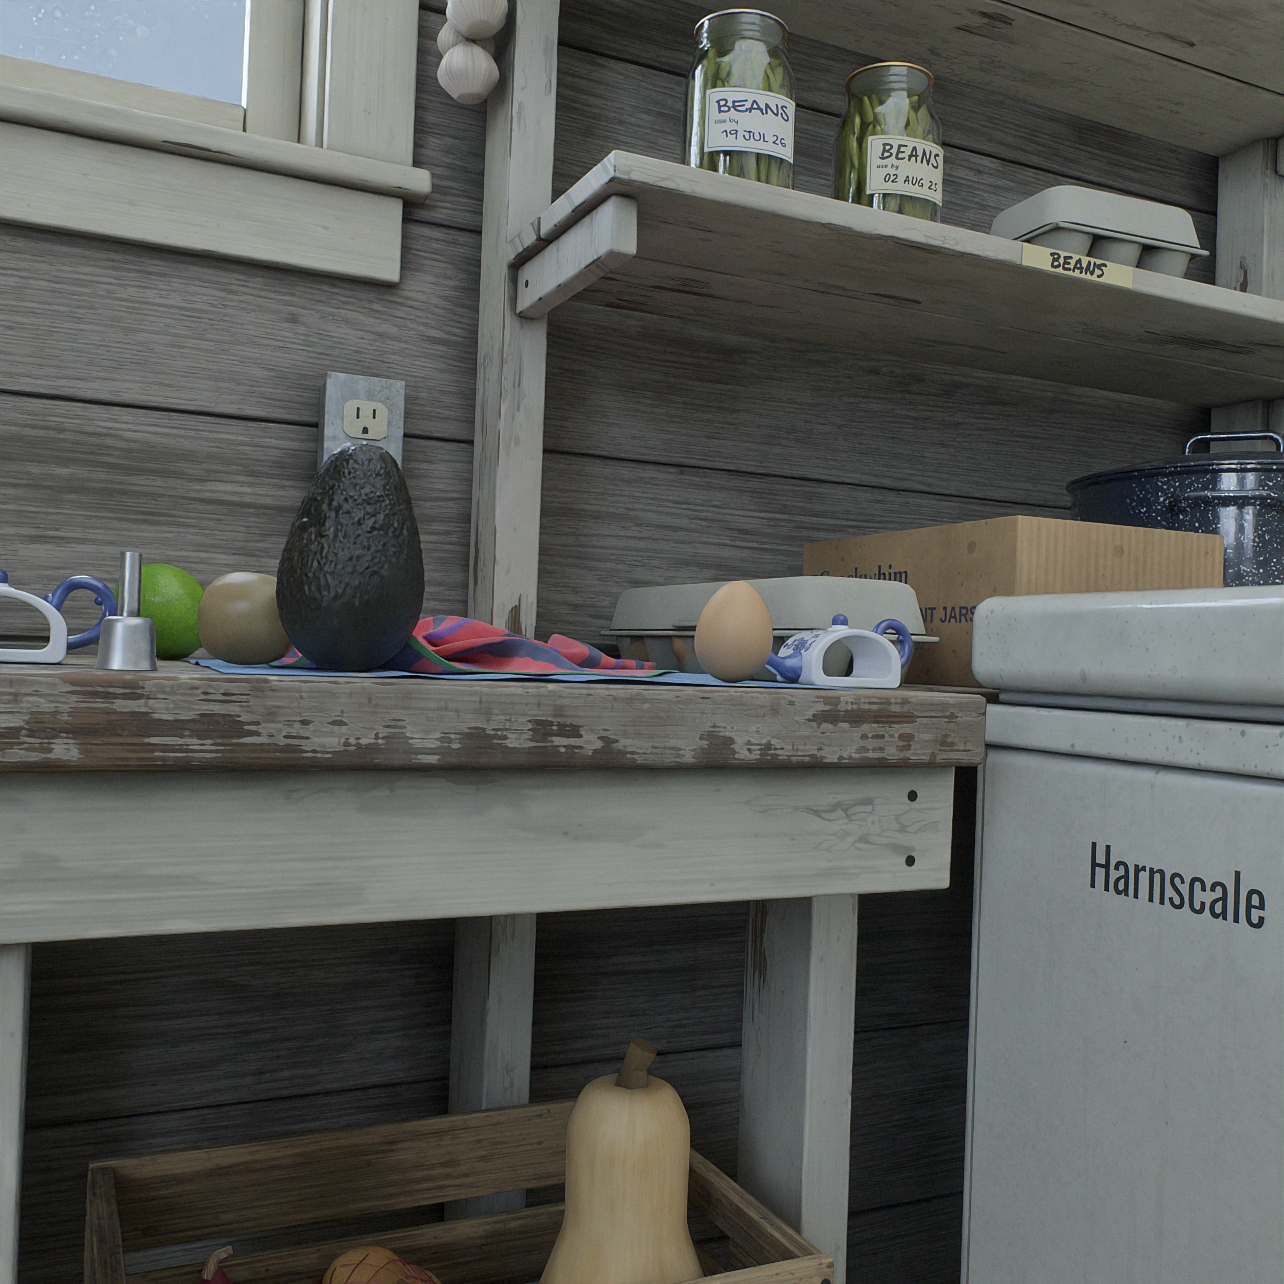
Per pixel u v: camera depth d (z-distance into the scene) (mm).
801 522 1189
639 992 1119
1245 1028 602
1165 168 1393
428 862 558
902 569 991
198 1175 803
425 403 1031
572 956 1091
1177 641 640
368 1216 1014
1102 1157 679
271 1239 981
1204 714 643
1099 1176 680
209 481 958
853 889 657
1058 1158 708
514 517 965
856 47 1166
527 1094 945
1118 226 990
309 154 960
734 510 1158
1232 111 1269
